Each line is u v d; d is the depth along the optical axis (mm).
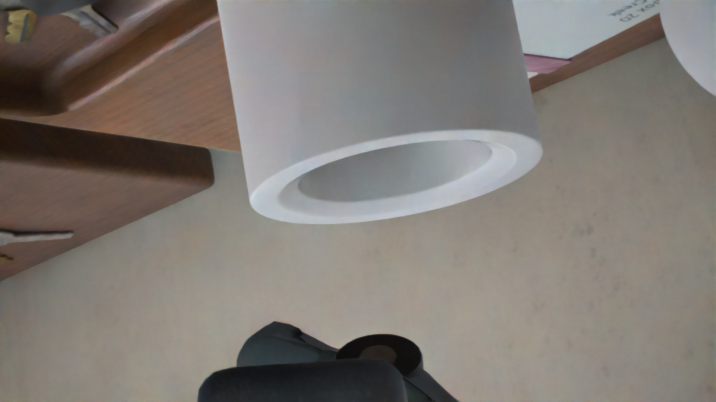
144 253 965
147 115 701
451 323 817
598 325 763
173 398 939
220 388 150
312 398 149
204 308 929
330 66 441
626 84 764
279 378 150
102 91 608
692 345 731
